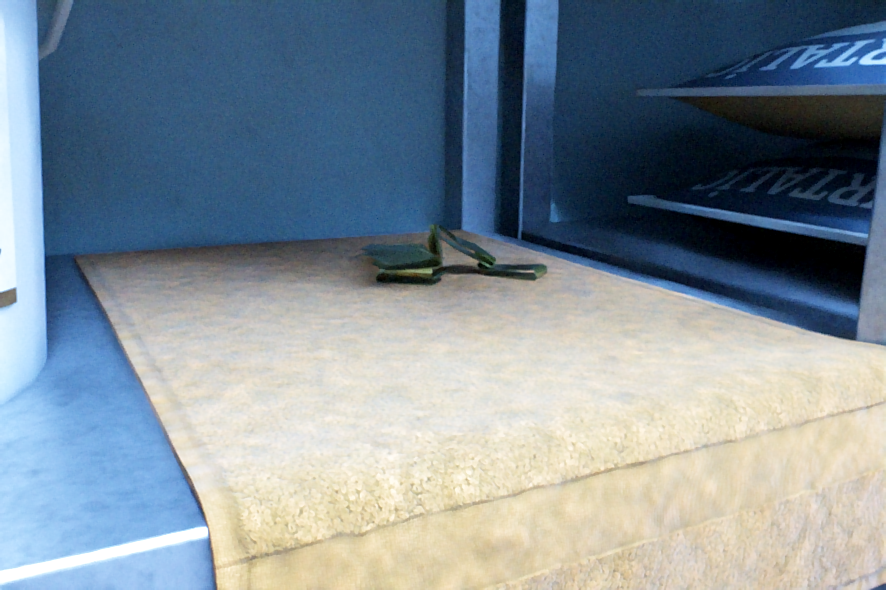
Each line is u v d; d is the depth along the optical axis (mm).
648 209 841
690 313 422
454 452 247
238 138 633
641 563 272
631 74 795
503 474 247
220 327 385
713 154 867
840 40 565
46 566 195
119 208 603
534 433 262
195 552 211
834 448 312
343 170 678
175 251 580
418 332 381
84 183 589
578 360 342
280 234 664
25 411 290
